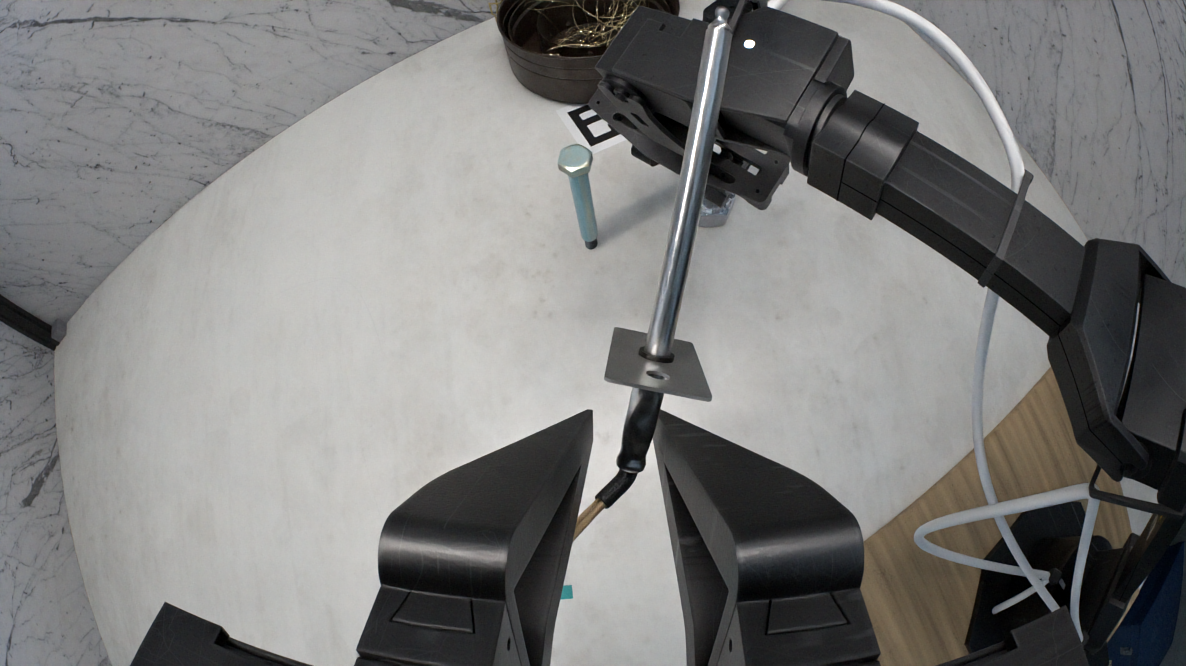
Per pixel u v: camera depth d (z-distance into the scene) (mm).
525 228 533
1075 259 147
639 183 537
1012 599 308
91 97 371
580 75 525
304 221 571
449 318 509
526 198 544
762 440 444
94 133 414
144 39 374
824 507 73
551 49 556
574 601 416
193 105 503
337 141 608
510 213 540
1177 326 107
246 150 620
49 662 251
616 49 246
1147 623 569
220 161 605
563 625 409
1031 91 449
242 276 559
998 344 442
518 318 502
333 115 627
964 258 174
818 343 465
